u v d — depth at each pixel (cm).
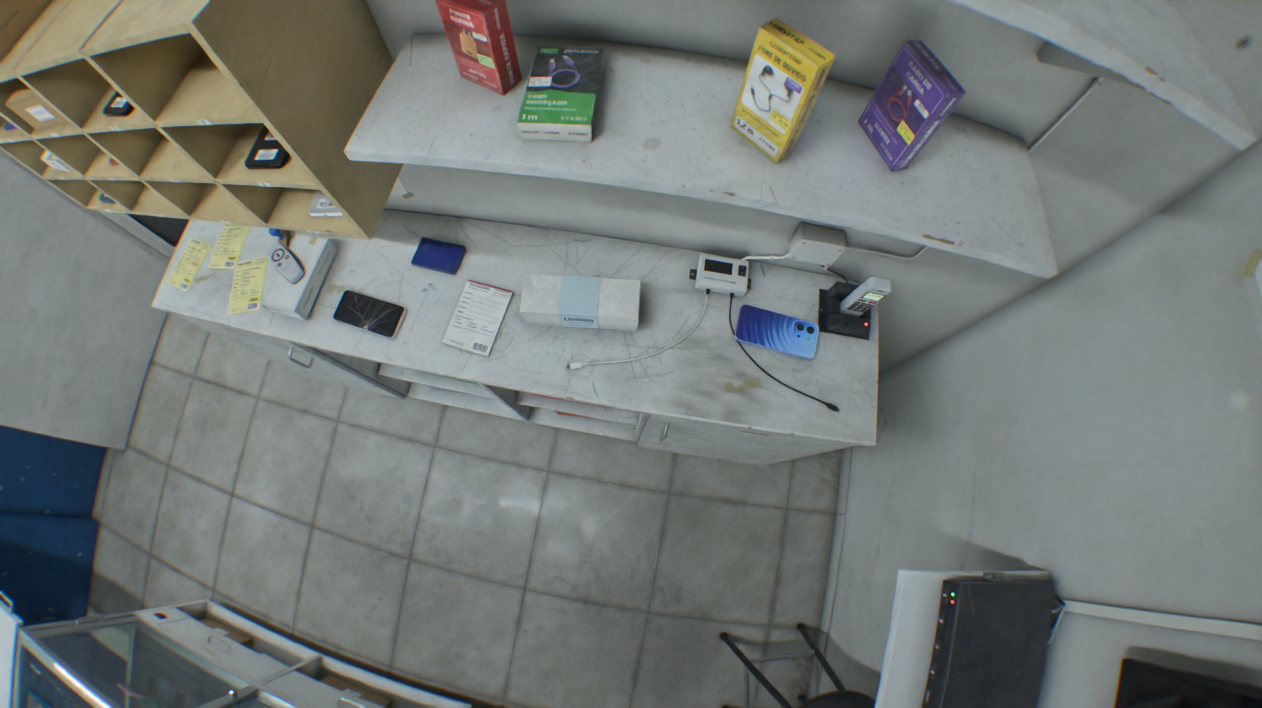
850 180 49.1
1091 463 63.4
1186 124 37.9
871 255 91.3
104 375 159.4
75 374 143.1
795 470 174.7
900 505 127.8
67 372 138.8
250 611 153.1
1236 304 38.4
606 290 92.9
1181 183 46.3
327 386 185.4
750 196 48.1
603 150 50.0
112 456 171.5
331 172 56.2
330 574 160.4
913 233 47.0
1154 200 51.8
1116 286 63.2
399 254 104.2
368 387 160.6
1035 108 47.6
